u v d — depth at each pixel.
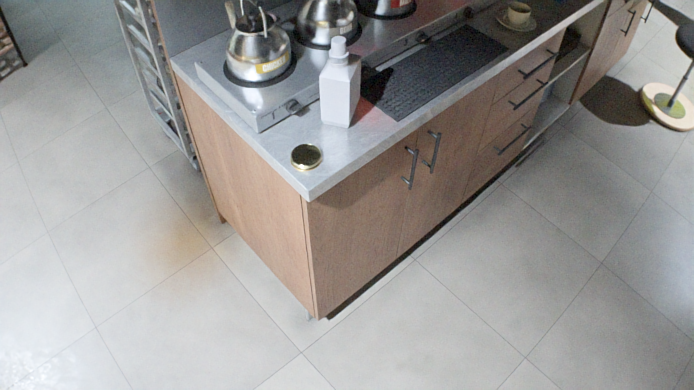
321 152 1.143
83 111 2.548
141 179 2.239
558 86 2.420
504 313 1.831
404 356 1.729
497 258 1.988
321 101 1.135
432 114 1.267
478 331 1.786
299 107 1.178
